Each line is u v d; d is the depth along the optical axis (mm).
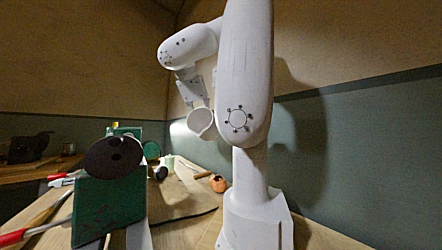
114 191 150
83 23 903
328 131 260
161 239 203
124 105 1117
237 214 178
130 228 155
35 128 701
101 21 995
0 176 396
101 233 135
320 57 281
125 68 1137
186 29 235
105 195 143
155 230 223
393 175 180
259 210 185
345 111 239
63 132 800
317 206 260
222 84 129
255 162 198
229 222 185
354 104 228
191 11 1133
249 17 123
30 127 686
